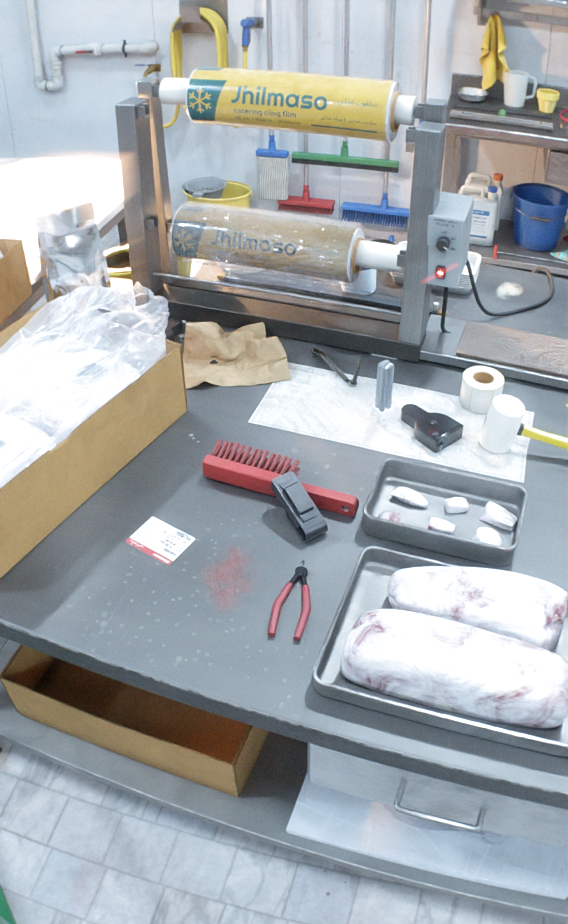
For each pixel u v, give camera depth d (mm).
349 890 1666
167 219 1902
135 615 1250
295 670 1170
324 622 1238
